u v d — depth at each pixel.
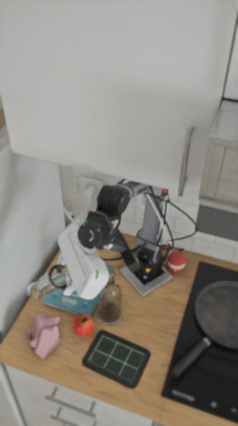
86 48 0.827
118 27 0.777
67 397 1.352
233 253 1.511
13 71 0.923
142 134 0.912
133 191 1.010
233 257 1.524
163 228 1.176
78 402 1.347
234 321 1.354
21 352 1.285
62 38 0.831
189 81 0.797
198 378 1.223
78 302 1.388
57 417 1.404
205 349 1.289
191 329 1.338
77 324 1.292
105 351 1.285
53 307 1.401
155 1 0.725
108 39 0.799
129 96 0.863
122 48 0.801
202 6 0.704
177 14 0.726
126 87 0.852
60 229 1.630
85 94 0.897
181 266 1.477
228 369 1.243
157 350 1.291
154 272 1.465
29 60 0.890
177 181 0.962
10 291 1.347
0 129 1.188
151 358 1.272
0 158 1.104
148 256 1.384
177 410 1.163
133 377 1.227
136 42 0.784
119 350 1.287
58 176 1.490
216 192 0.778
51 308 1.398
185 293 1.443
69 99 0.919
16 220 1.270
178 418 1.148
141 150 0.941
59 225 1.611
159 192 1.153
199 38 0.739
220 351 1.284
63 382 1.225
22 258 1.372
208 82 0.785
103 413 1.334
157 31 0.757
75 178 1.543
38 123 0.995
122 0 0.743
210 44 0.739
